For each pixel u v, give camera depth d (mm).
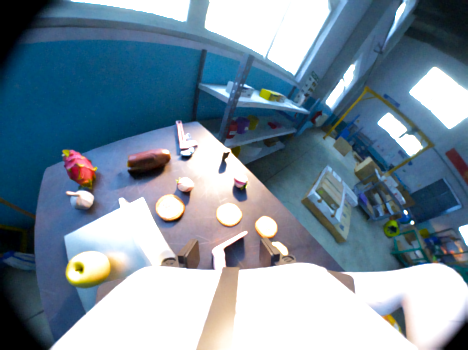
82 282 63
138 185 266
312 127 4489
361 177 3075
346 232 1267
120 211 199
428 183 3149
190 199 300
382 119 4383
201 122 1026
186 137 411
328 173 1558
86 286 66
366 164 2853
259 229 302
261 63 815
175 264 60
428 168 3012
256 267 239
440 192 2676
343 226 1321
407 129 3412
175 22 306
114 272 123
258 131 1239
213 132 972
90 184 192
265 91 799
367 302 89
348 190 1766
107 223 170
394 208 2372
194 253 90
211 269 210
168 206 255
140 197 250
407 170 4106
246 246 268
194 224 264
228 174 394
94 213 172
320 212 1364
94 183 208
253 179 415
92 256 97
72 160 147
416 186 3808
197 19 337
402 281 67
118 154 291
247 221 313
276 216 350
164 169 326
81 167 166
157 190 280
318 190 1320
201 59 539
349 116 5874
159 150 292
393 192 1389
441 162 2331
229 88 621
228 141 951
